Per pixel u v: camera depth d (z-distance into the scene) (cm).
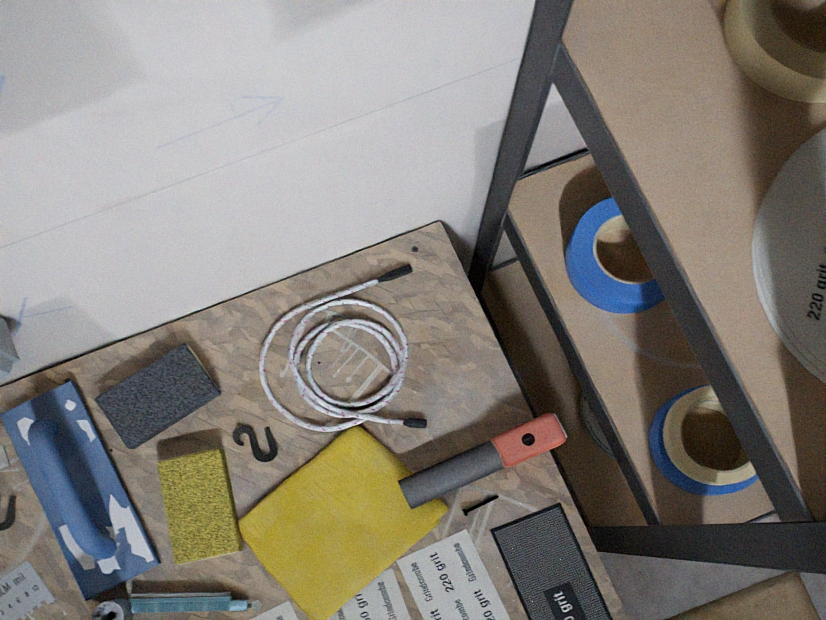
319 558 103.9
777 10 71.8
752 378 65.3
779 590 187.3
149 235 85.3
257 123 72.9
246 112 70.6
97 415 108.6
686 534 91.1
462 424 108.5
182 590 104.3
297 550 104.2
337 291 112.1
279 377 109.7
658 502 100.7
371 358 110.3
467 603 103.9
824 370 65.2
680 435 96.4
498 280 147.7
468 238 128.2
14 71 55.3
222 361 110.1
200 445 107.9
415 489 103.2
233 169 79.0
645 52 70.9
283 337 110.8
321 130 78.4
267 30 61.4
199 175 77.5
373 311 111.5
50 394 107.8
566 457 141.5
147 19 55.4
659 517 100.8
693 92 70.2
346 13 63.2
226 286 107.3
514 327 146.0
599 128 70.3
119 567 103.5
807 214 67.6
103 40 55.8
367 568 104.0
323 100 73.6
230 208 86.5
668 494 100.9
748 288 66.8
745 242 67.6
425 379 109.7
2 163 64.3
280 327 111.1
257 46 62.7
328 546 104.3
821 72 66.7
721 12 71.7
